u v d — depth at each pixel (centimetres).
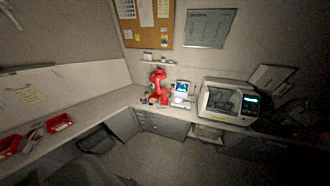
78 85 97.5
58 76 81.1
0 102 57.5
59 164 67.9
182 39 94.4
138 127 150.1
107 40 104.6
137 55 123.0
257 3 63.0
